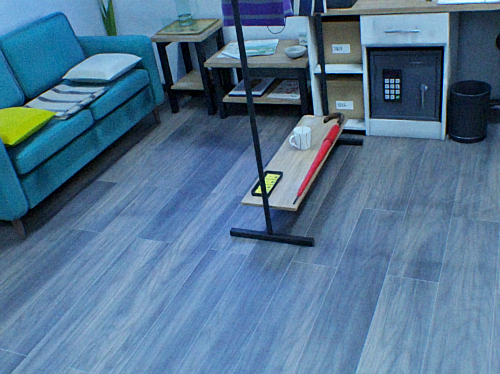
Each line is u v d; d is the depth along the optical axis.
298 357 1.950
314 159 2.697
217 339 2.076
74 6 3.964
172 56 4.190
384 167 2.947
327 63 3.232
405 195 2.700
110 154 3.547
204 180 3.097
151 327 2.178
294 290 2.242
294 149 2.877
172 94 3.890
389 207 2.634
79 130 3.034
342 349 1.953
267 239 2.540
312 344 1.991
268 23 2.203
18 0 3.512
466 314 2.009
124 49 3.579
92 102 3.174
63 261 2.633
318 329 2.048
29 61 3.281
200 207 2.867
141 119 3.961
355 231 2.514
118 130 3.391
